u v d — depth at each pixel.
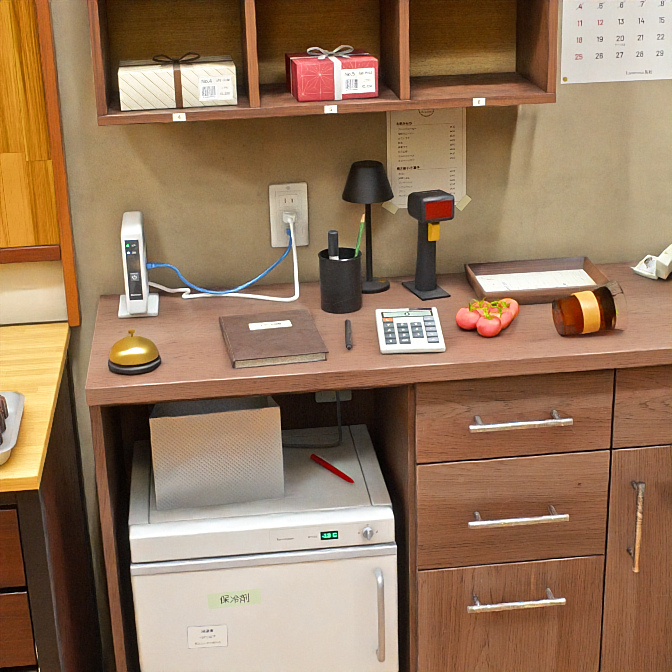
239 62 2.369
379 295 2.437
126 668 2.287
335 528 2.232
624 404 2.195
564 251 2.572
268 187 2.462
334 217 2.496
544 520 2.203
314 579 2.257
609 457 2.226
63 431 2.358
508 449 2.199
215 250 2.493
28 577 1.980
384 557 2.258
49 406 2.130
